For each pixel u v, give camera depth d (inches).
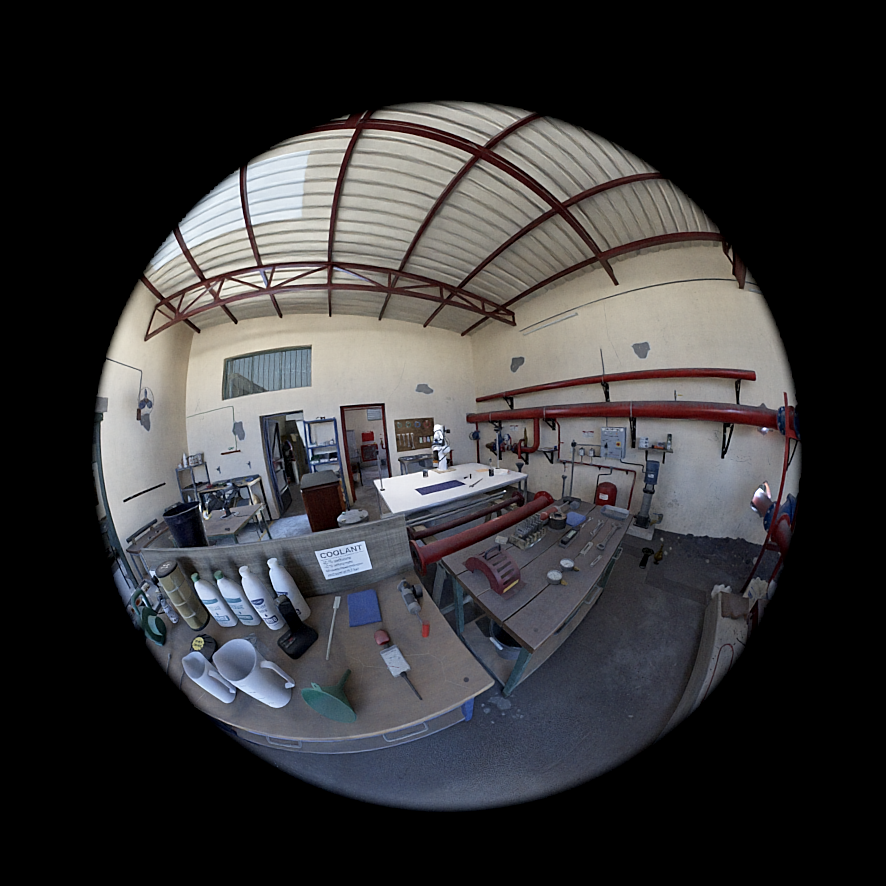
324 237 46.03
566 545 31.69
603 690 14.09
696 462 45.34
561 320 98.08
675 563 38.80
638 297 51.06
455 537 43.18
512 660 27.40
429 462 158.51
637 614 30.08
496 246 65.88
